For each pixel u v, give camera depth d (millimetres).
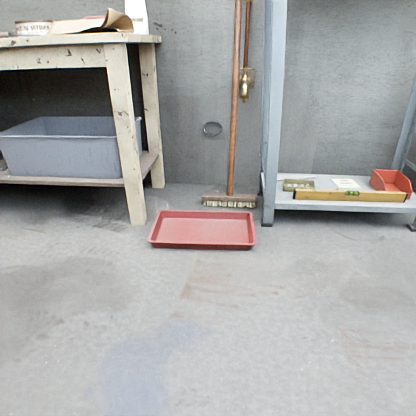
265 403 615
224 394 635
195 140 1486
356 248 1117
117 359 713
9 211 1359
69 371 679
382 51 1195
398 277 971
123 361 708
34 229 1225
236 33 1120
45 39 868
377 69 1238
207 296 908
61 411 590
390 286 934
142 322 818
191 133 1467
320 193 1190
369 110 1339
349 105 1334
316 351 732
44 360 702
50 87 1385
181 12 1175
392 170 1320
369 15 1124
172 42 1243
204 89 1346
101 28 885
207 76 1313
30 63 933
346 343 750
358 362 699
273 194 1164
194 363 706
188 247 1109
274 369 690
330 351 731
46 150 1142
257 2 1134
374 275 982
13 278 964
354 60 1226
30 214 1336
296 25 1170
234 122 1251
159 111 1416
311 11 1136
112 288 934
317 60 1240
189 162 1555
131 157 1089
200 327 804
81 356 717
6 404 595
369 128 1386
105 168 1171
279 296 906
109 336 774
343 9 1121
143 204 1235
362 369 681
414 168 1267
